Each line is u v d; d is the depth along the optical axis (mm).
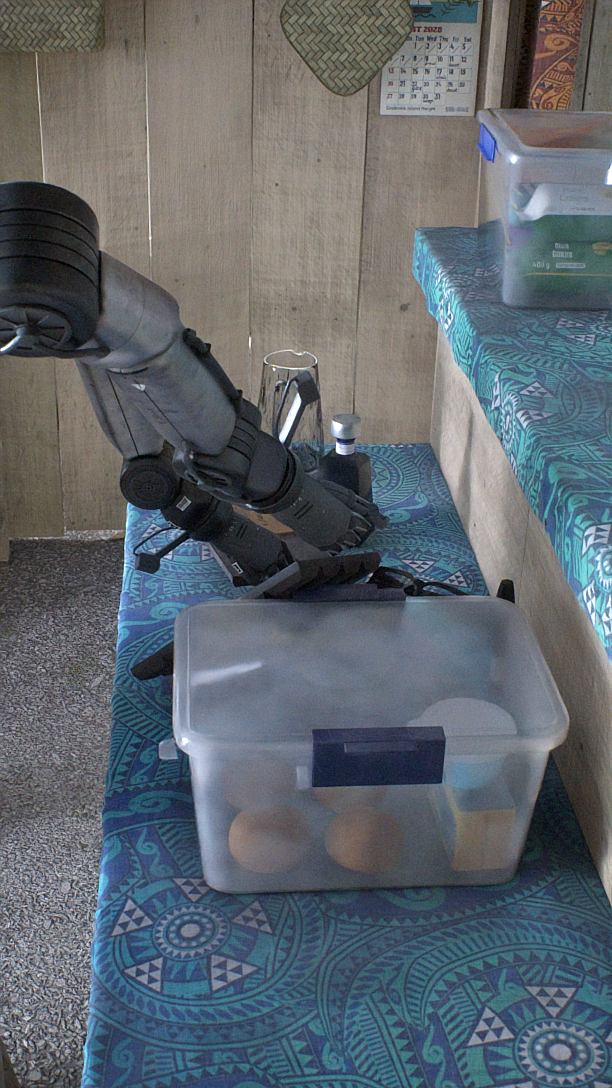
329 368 3501
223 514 1567
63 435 3530
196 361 1052
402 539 1929
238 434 1172
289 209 3298
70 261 903
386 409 3568
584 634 1364
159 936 1233
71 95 3135
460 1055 1121
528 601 1592
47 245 896
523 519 1613
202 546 1895
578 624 1385
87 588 3459
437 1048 1127
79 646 3217
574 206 1695
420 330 3472
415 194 3306
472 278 1835
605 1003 1175
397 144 3246
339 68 3085
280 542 1602
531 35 3070
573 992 1186
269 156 3235
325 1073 1102
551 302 1751
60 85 3122
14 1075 1814
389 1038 1135
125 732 1506
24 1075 2116
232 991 1177
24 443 3531
